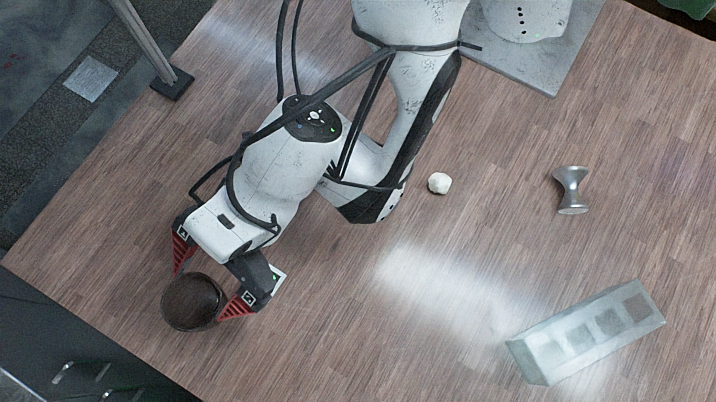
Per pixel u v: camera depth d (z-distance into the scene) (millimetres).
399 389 756
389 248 826
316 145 494
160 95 913
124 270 810
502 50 936
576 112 910
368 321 788
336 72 932
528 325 788
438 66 461
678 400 755
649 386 761
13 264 811
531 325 788
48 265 811
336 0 985
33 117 1792
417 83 470
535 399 754
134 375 1091
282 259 818
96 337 1200
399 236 833
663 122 906
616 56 950
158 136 887
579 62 945
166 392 1114
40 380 768
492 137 893
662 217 848
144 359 766
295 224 837
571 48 939
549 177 869
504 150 885
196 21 1931
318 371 763
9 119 1784
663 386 761
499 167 874
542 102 916
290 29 962
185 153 877
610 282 811
